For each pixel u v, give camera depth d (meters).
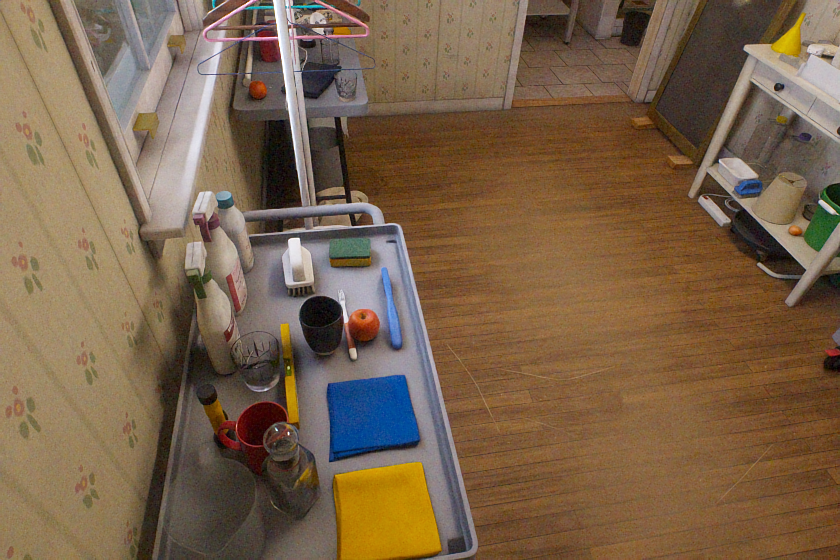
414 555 0.794
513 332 2.216
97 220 0.782
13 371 0.550
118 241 0.851
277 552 0.798
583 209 2.847
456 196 2.894
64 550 0.612
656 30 3.462
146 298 0.951
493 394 1.996
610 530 1.654
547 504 1.706
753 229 2.636
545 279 2.451
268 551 0.798
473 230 2.689
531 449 1.841
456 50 3.315
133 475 0.822
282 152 3.153
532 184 3.001
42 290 0.619
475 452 1.826
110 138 0.838
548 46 4.479
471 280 2.430
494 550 1.601
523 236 2.668
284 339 1.036
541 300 2.354
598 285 2.434
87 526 0.669
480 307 2.312
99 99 0.795
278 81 2.098
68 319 0.672
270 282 1.203
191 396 0.984
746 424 1.940
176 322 1.111
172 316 1.088
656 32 3.464
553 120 3.548
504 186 2.977
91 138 0.789
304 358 1.055
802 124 2.681
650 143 3.373
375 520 0.830
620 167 3.159
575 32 4.733
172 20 1.479
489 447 1.841
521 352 2.143
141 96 1.158
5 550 0.511
